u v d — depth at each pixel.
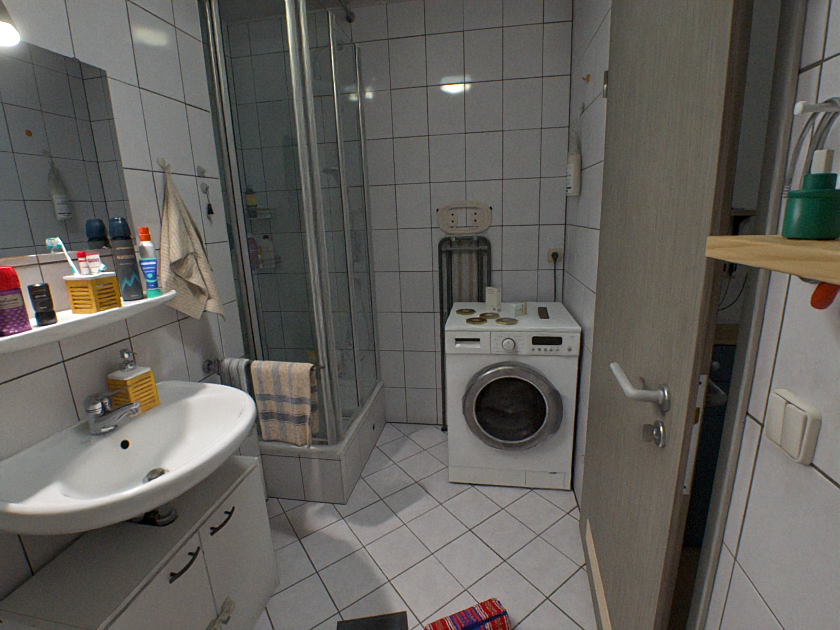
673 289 0.726
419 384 2.549
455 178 2.219
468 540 1.661
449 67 2.089
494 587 1.442
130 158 1.187
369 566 1.551
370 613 1.360
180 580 0.990
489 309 2.066
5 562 0.857
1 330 0.782
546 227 2.204
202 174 1.488
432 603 1.390
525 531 1.696
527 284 2.294
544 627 1.289
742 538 0.632
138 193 1.218
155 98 1.274
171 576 0.961
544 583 1.448
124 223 1.080
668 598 0.778
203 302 1.396
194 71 1.444
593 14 1.556
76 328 0.914
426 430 2.537
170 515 1.059
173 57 1.344
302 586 1.471
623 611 0.978
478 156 2.172
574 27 1.910
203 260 1.386
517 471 1.937
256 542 1.327
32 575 0.911
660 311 0.791
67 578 0.887
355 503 1.904
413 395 2.575
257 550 1.332
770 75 1.307
